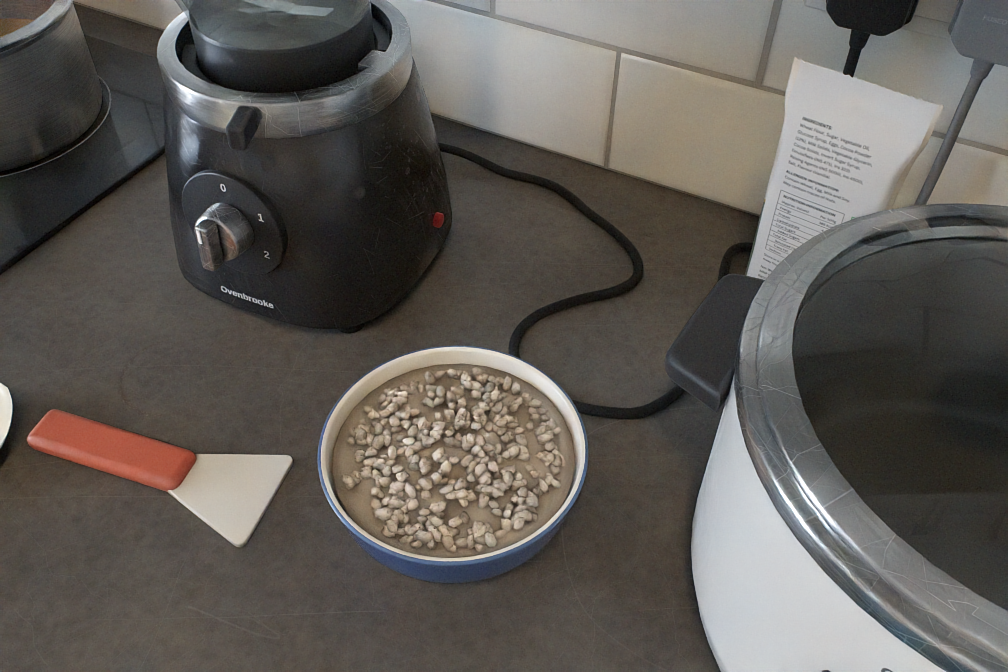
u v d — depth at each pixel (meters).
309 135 0.502
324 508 0.503
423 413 0.480
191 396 0.556
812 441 0.321
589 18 0.641
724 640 0.397
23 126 0.682
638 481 0.519
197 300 0.613
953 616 0.279
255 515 0.494
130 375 0.567
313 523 0.496
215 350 0.583
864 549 0.295
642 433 0.542
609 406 0.556
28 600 0.463
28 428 0.537
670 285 0.631
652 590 0.472
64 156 0.712
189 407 0.550
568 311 0.612
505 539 0.430
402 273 0.589
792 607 0.334
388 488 0.447
